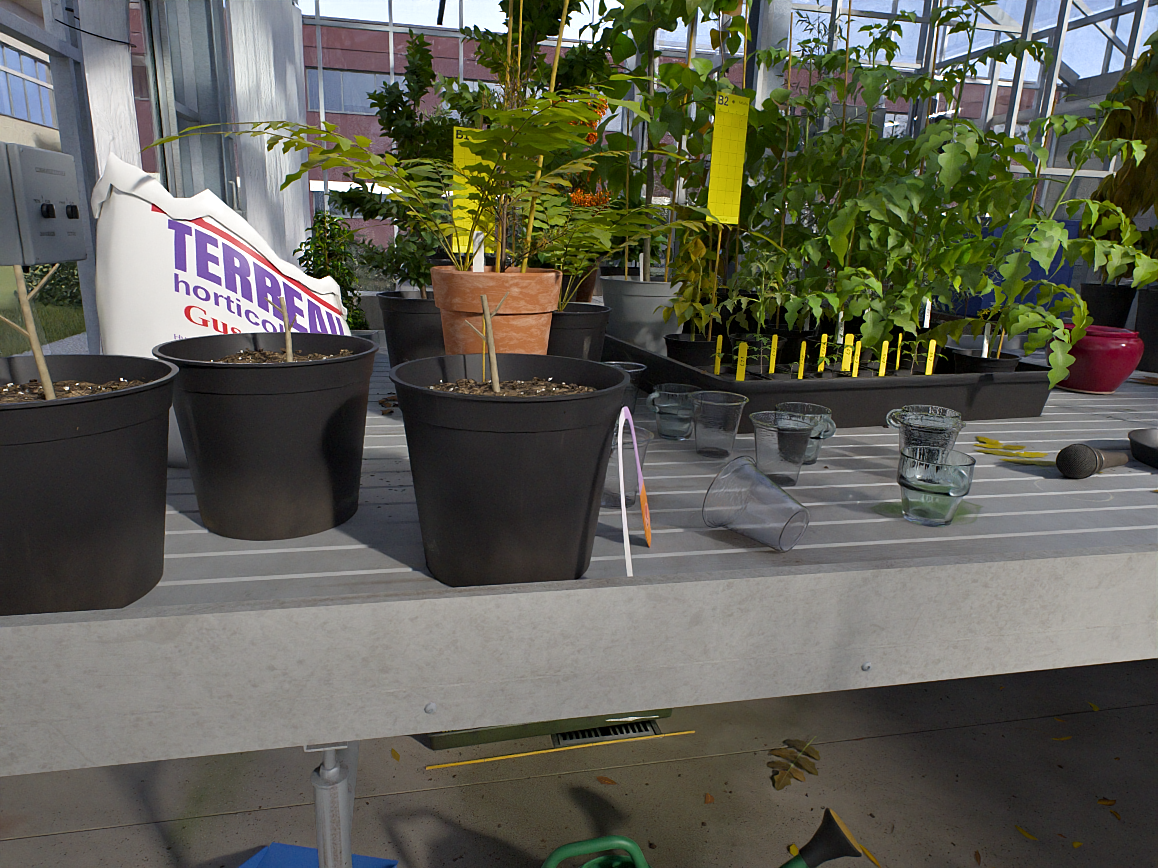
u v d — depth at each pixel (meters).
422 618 0.608
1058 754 1.675
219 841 1.359
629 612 0.647
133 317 0.960
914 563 0.706
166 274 0.953
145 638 0.565
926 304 1.727
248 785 1.496
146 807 1.431
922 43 7.339
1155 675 2.002
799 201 1.777
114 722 0.577
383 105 1.523
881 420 1.413
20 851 1.322
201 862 1.313
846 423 1.389
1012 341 2.562
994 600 0.728
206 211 0.952
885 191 1.553
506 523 0.677
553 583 0.639
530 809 1.460
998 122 6.469
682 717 1.756
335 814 0.750
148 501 0.663
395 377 0.691
